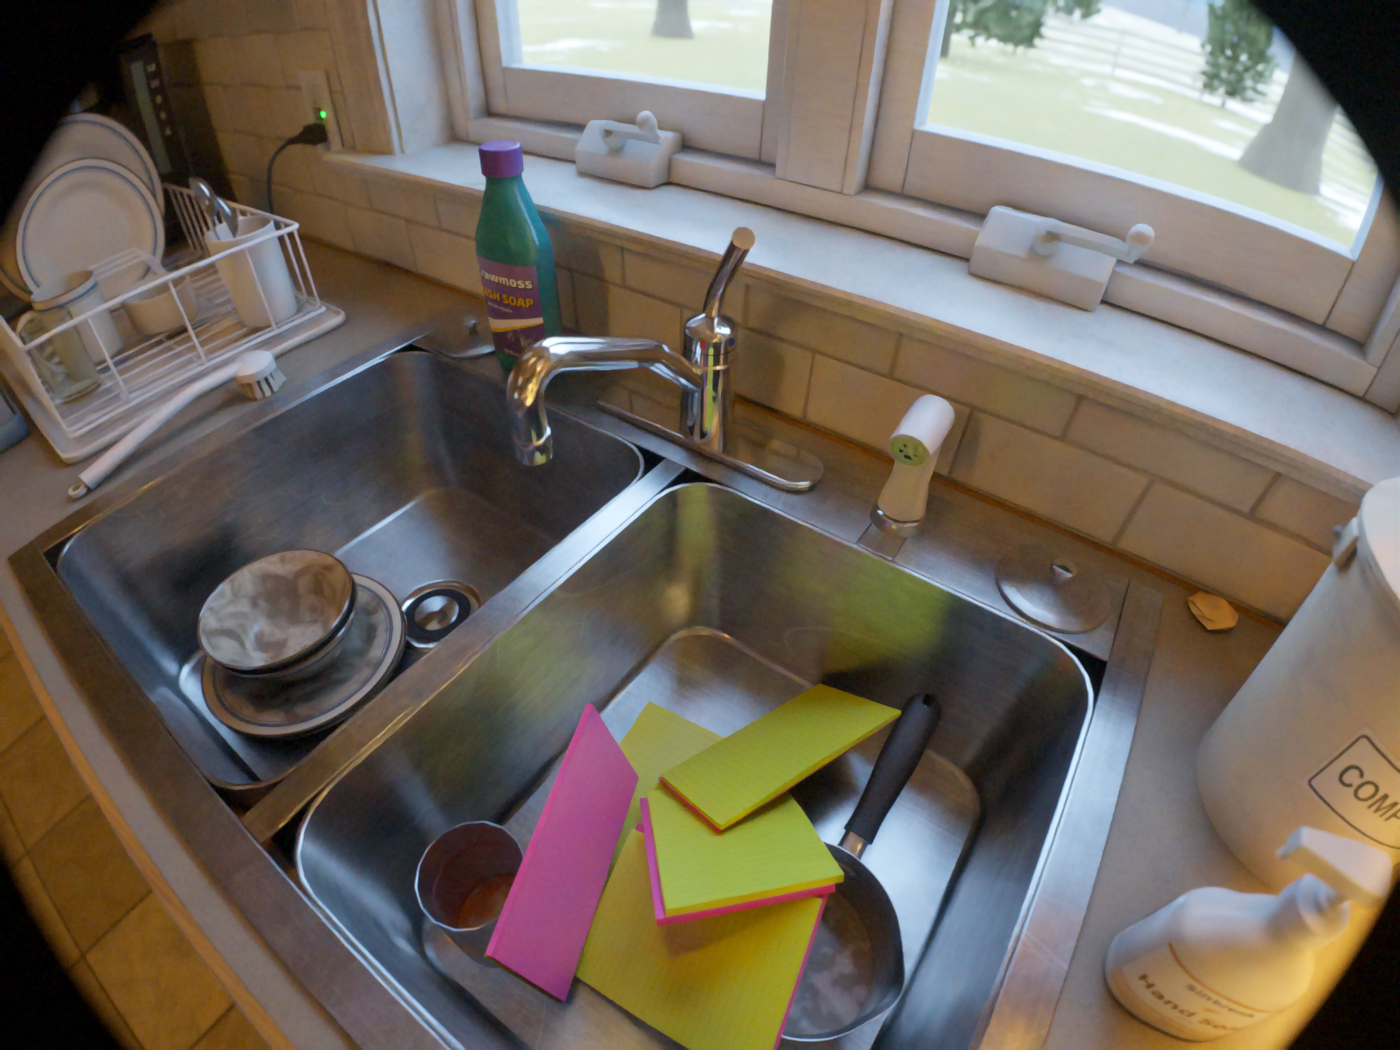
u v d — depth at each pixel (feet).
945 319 1.601
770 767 1.736
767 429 2.162
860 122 1.817
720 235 1.936
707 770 1.831
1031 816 1.423
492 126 2.575
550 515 2.588
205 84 3.125
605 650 2.000
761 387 2.236
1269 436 1.307
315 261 3.130
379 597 2.325
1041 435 1.777
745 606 2.197
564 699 1.907
